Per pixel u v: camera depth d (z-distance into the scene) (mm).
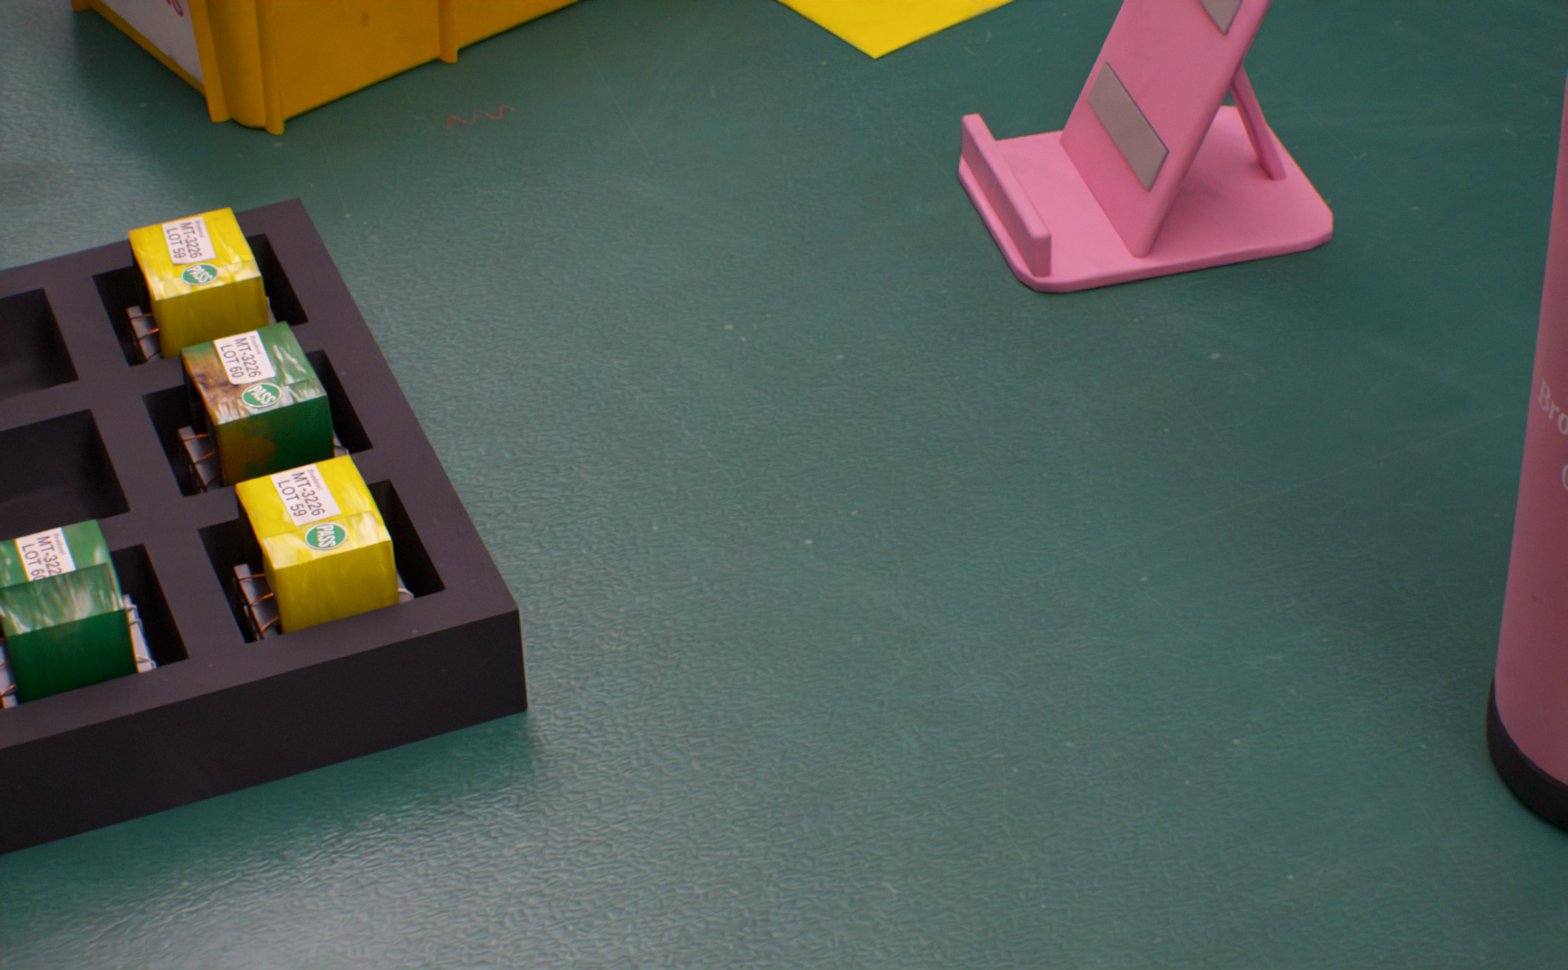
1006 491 776
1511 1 953
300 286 801
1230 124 894
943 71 927
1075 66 927
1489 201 869
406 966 659
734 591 749
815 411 802
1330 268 846
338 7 905
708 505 774
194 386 760
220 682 686
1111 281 840
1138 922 664
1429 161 885
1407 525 762
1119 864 677
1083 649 731
